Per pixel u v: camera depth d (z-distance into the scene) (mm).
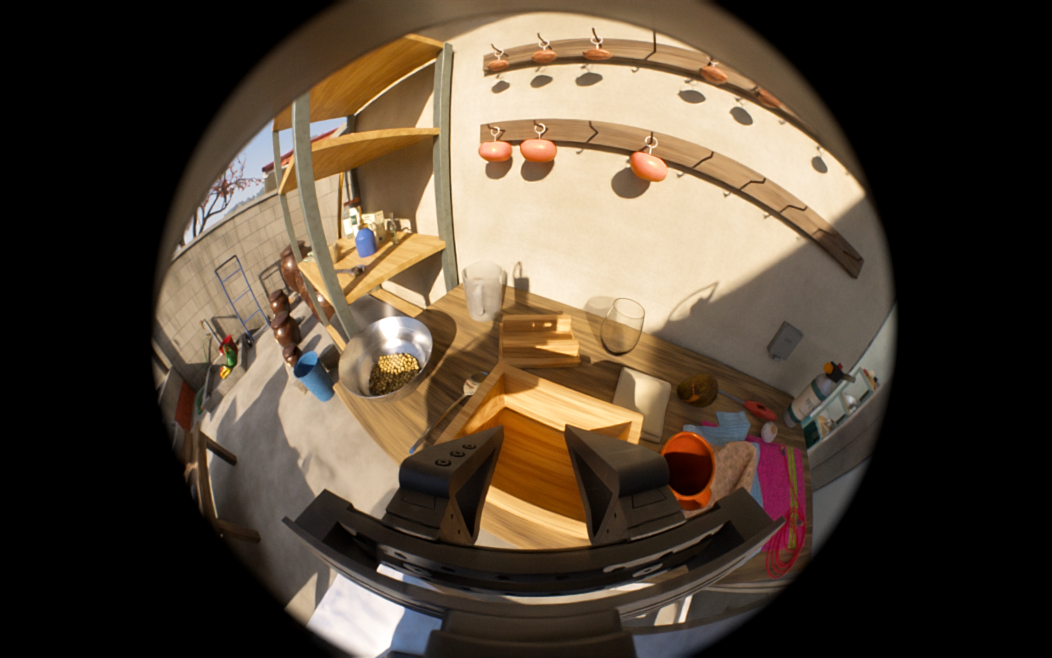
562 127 360
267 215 1211
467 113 430
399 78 362
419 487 54
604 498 76
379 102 474
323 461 764
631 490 52
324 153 251
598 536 58
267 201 1127
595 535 63
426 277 933
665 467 54
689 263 416
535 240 595
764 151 161
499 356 459
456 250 757
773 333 337
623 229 463
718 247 353
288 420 866
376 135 306
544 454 292
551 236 566
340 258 611
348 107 427
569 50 214
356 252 664
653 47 131
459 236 714
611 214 457
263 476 472
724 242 338
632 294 541
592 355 490
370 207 873
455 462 67
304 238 1885
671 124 257
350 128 562
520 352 445
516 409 336
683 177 317
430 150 554
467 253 740
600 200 450
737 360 443
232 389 789
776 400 329
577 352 474
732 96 129
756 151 174
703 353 503
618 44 164
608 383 431
